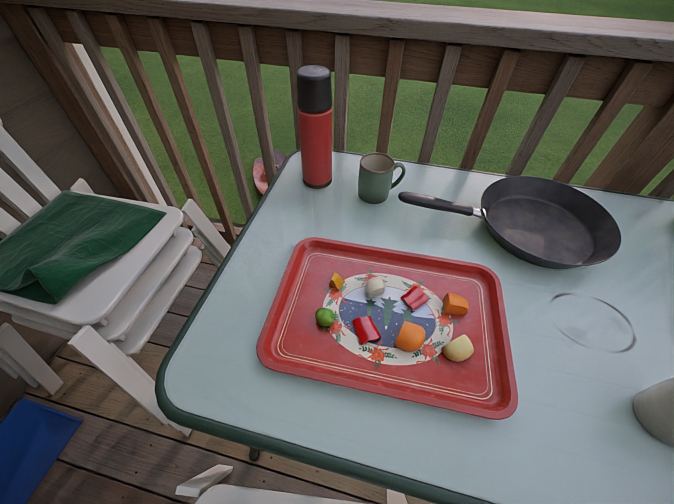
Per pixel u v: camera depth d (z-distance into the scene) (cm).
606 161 85.7
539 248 67.2
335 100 84.5
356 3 73.3
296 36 75.2
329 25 69.9
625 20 66.2
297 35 75.0
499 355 51.4
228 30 80.3
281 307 56.7
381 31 68.4
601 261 59.4
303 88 61.7
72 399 114.7
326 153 72.8
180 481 99.5
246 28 76.6
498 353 51.7
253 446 44.6
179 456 103.8
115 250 80.8
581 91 71.7
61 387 117.4
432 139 86.0
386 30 68.0
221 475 84.8
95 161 126.6
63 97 106.5
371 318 55.9
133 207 91.6
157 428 108.9
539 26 63.0
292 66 80.6
